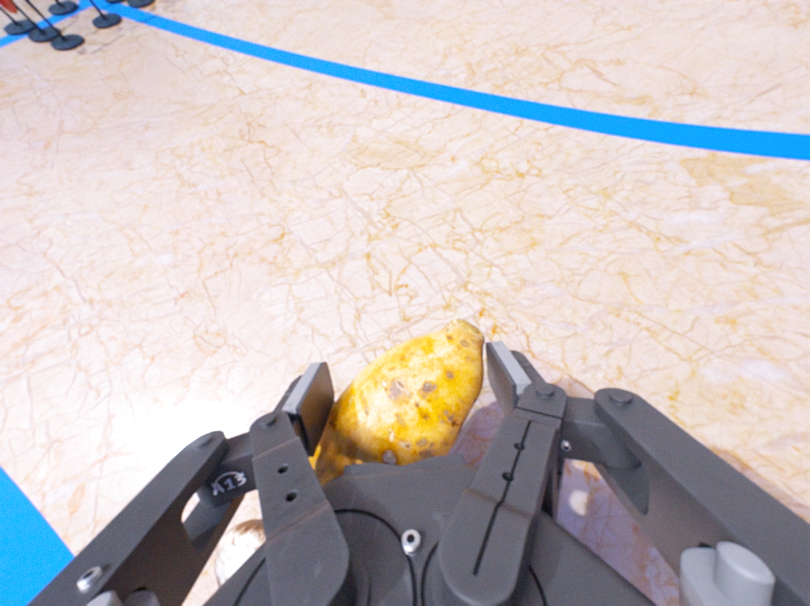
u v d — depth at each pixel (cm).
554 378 22.5
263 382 25.2
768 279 23.9
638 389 21.5
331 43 50.0
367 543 6.0
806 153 28.5
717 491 6.1
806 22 35.8
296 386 12.1
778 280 23.8
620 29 40.8
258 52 51.4
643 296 24.4
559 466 9.1
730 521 5.7
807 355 21.4
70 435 25.3
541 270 26.6
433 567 5.4
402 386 12.1
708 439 19.8
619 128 33.1
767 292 23.5
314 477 7.0
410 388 12.1
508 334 24.4
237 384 25.4
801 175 27.6
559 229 28.3
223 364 26.4
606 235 27.4
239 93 46.5
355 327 26.4
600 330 23.6
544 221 28.9
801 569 5.1
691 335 22.7
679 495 6.4
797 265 24.2
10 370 28.8
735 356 21.8
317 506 6.2
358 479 7.5
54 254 35.1
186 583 7.9
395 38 48.1
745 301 23.4
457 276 27.4
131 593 6.7
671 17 40.1
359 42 49.0
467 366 12.6
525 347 23.8
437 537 5.9
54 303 31.9
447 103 39.2
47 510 23.1
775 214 26.3
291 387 12.9
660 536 7.2
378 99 41.5
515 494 5.9
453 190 32.2
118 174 40.7
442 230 30.0
